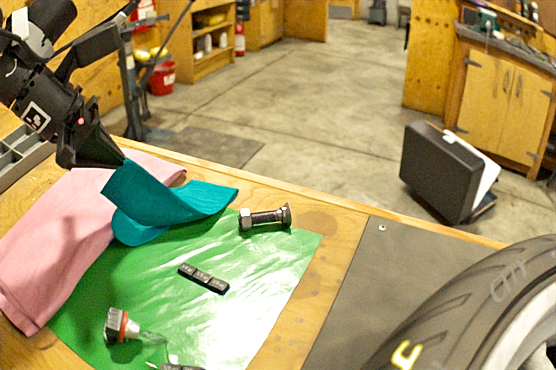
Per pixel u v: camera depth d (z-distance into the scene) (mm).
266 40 4224
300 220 423
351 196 1901
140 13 2622
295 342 292
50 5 229
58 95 269
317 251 383
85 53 260
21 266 310
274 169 2100
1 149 557
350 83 3307
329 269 362
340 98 2986
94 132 317
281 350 285
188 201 417
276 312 317
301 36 4768
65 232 372
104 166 341
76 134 282
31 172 503
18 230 366
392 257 365
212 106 2826
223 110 2760
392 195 1908
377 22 6520
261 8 3866
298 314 317
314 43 4588
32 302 283
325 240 396
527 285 180
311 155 2228
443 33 2376
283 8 4384
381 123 2620
